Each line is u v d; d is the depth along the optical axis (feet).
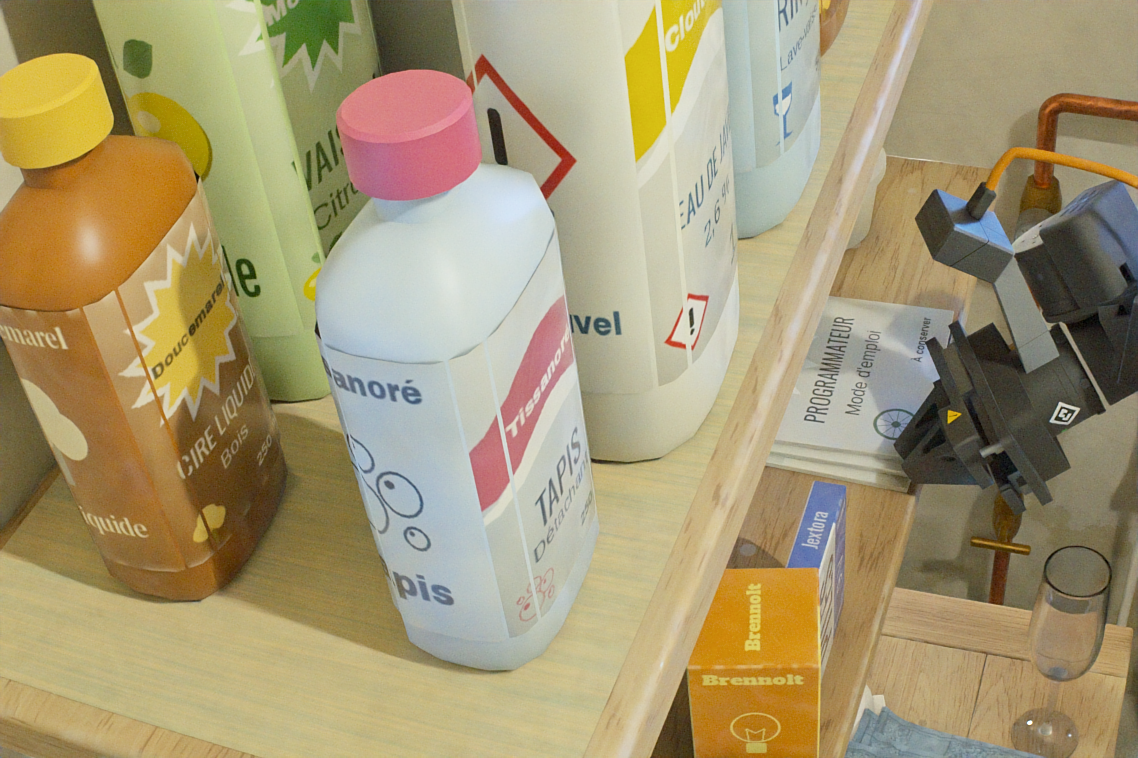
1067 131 5.369
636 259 1.338
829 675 2.729
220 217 1.471
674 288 1.383
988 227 2.650
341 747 1.297
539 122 1.254
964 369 2.901
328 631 1.399
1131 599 6.523
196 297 1.311
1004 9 5.143
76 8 1.544
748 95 1.628
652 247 1.338
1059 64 5.203
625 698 1.305
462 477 1.161
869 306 3.431
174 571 1.394
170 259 1.264
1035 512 6.673
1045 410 2.811
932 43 5.341
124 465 1.304
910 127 5.611
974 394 2.869
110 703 1.359
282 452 1.537
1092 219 2.649
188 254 1.290
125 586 1.469
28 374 1.258
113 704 1.358
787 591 2.405
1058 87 5.265
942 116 5.528
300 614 1.418
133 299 1.223
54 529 1.541
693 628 1.405
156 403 1.283
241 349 1.403
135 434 1.284
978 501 6.754
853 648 2.768
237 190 1.446
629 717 1.289
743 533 3.016
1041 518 6.683
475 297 1.083
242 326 1.414
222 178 1.438
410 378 1.098
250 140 1.415
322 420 1.621
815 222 1.784
